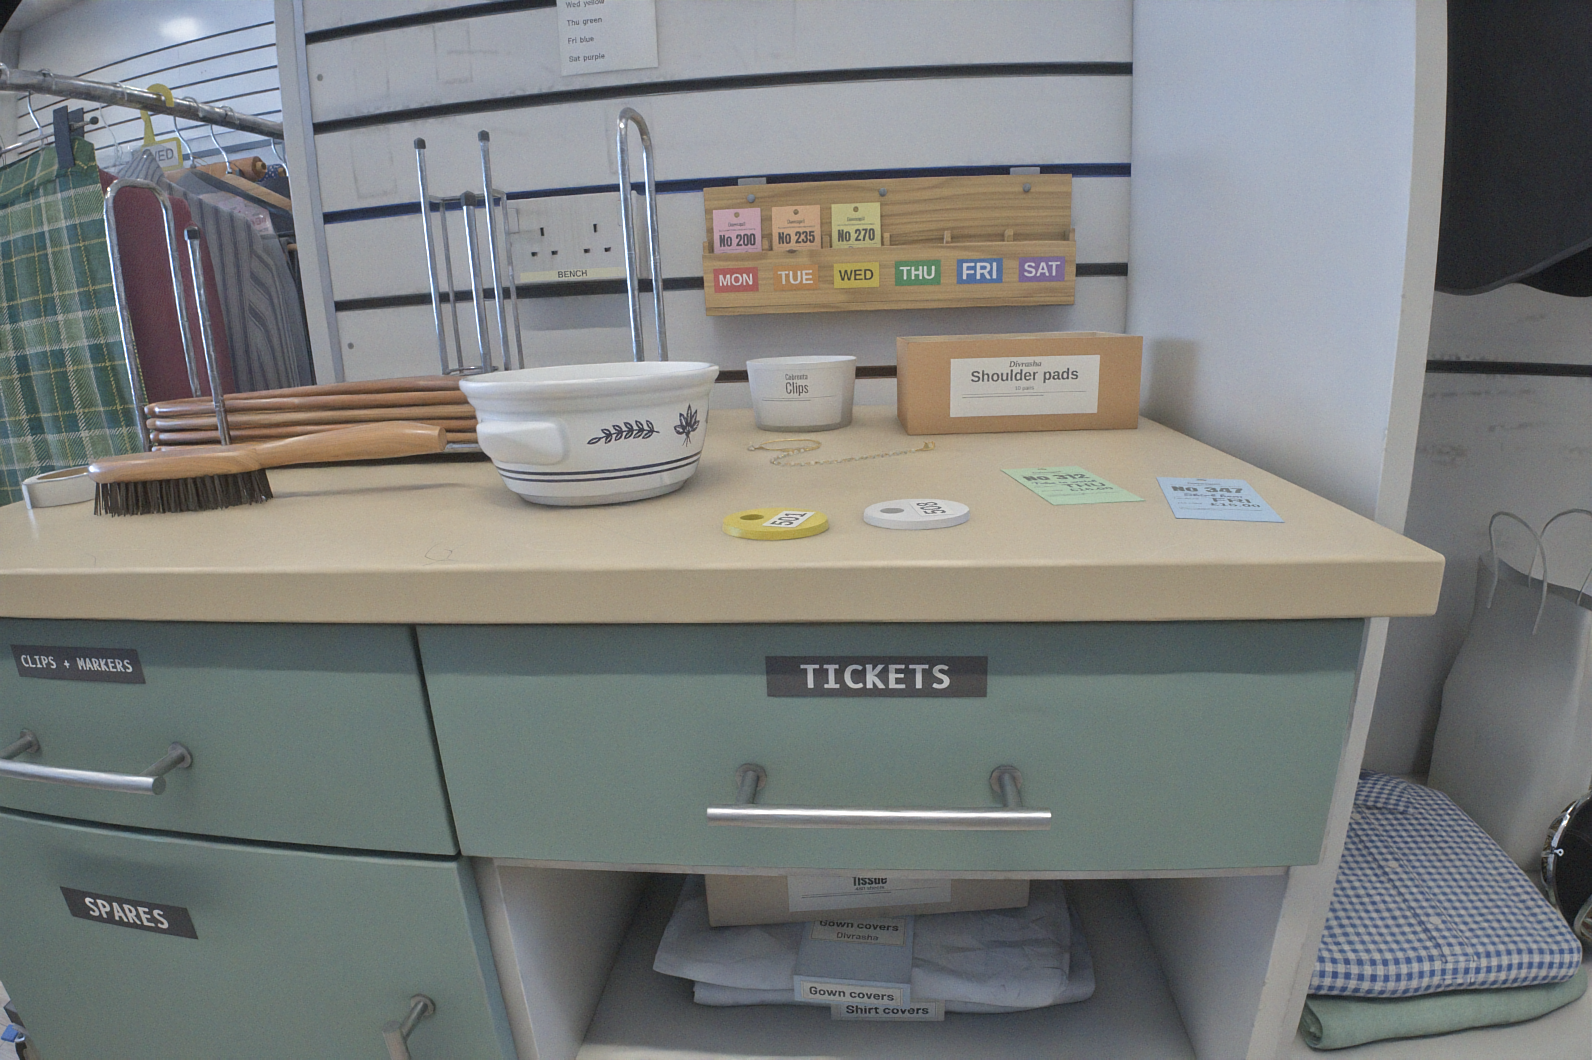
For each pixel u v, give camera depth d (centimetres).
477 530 42.1
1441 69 34.8
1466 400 85.6
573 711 39.0
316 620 37.4
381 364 93.8
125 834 44.2
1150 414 78.6
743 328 89.7
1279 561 33.3
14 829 45.2
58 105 348.0
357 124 87.6
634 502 47.2
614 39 82.0
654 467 46.2
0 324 79.9
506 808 40.9
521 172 86.6
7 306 79.7
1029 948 57.5
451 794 41.0
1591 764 74.0
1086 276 85.5
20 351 81.5
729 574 35.2
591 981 58.2
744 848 40.5
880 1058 54.0
